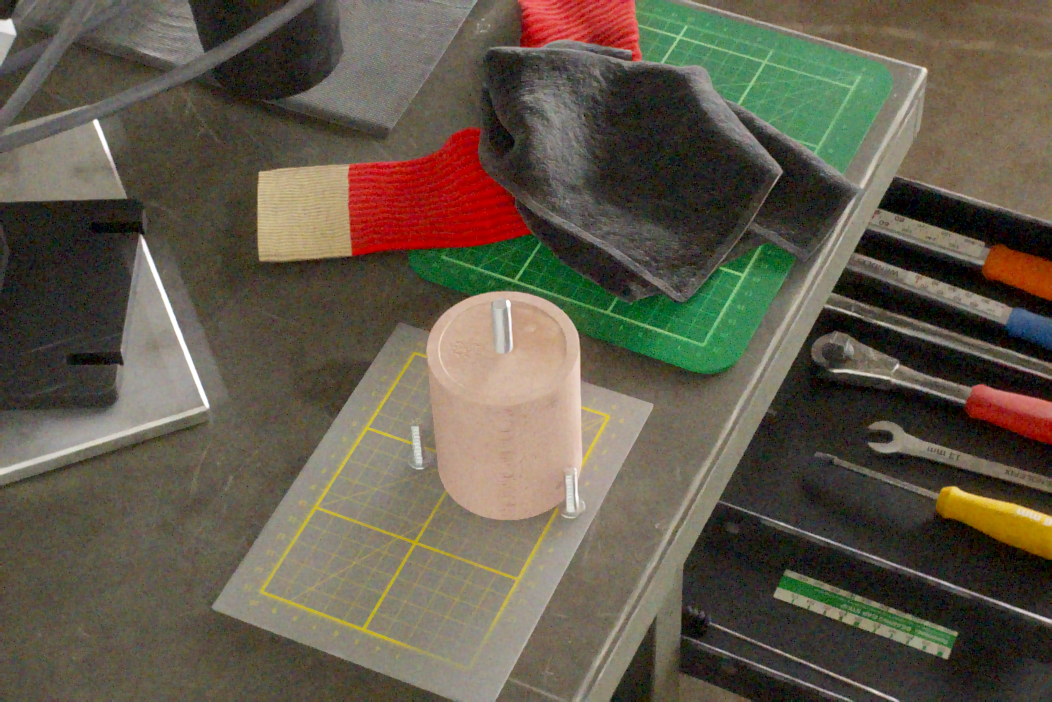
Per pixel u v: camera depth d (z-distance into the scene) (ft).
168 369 3.334
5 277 3.430
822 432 5.469
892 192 5.918
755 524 5.147
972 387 5.485
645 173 3.581
